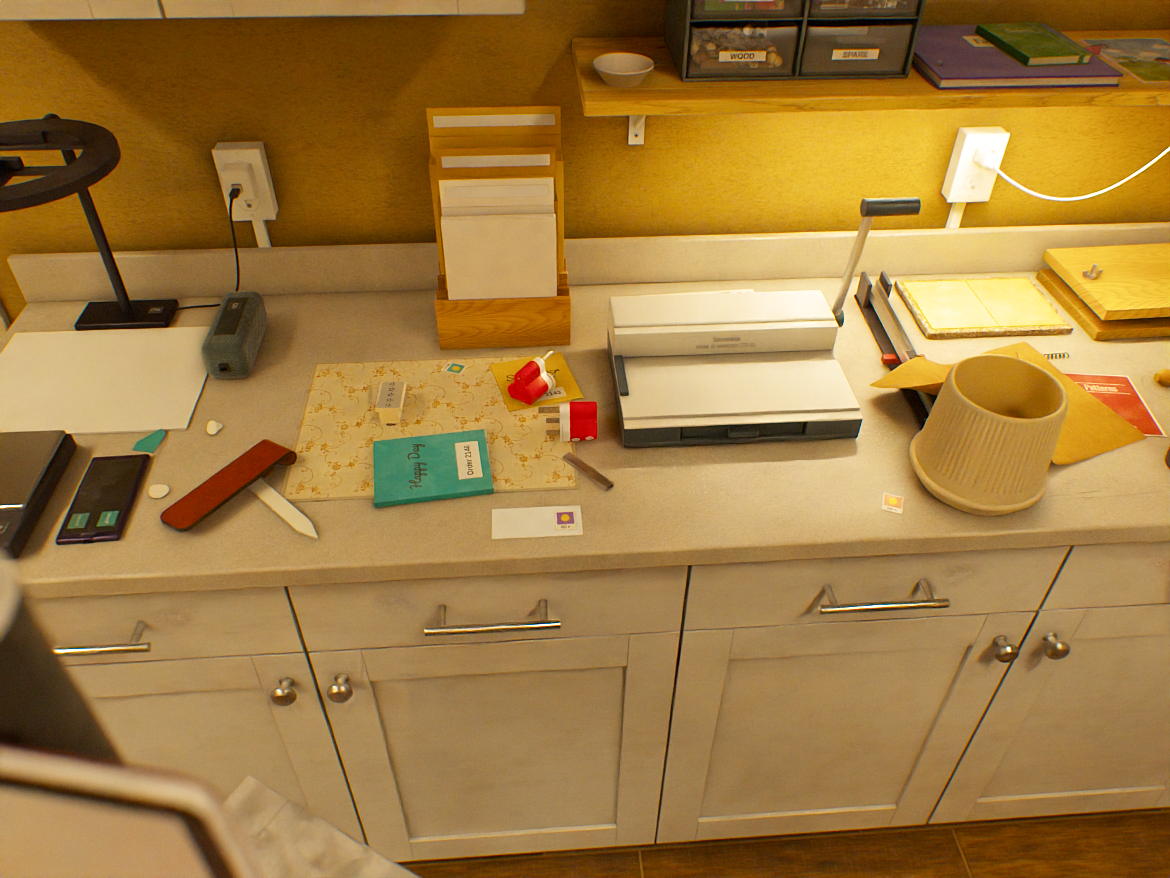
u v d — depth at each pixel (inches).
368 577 42.34
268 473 45.55
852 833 69.06
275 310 57.80
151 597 43.54
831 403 48.31
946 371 52.79
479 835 61.73
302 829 35.29
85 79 51.01
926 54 48.03
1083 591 48.89
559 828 62.15
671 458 47.51
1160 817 70.23
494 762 56.14
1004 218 61.28
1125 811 70.57
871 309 58.18
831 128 56.23
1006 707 55.96
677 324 50.72
